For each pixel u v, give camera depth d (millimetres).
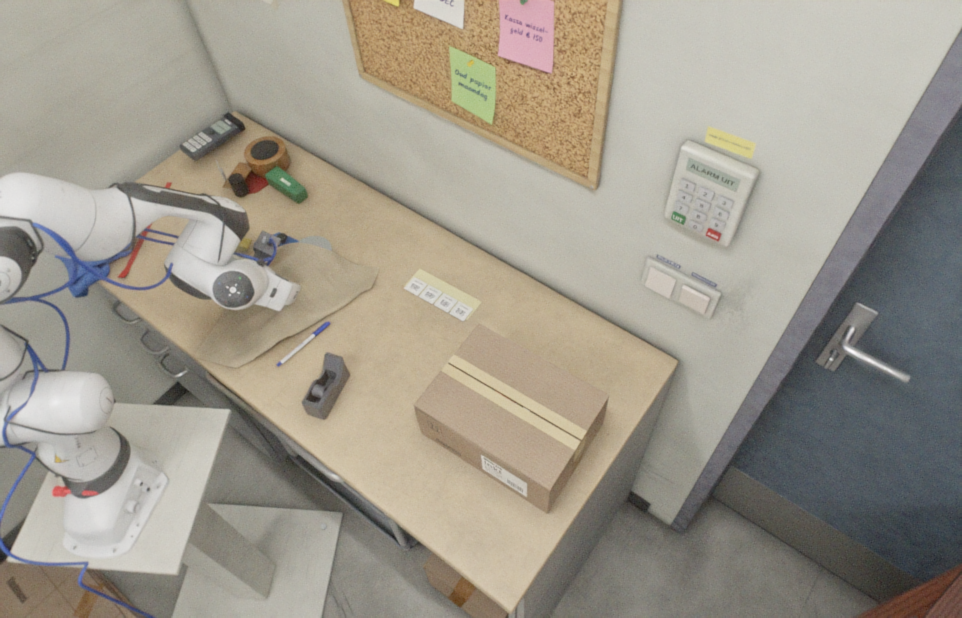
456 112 1363
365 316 1567
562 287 1580
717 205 1081
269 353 1519
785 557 2072
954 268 1105
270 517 2195
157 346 2033
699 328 1365
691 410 1595
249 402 1453
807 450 1692
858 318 1295
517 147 1311
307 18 1481
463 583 1853
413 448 1373
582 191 1302
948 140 974
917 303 1195
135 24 1699
